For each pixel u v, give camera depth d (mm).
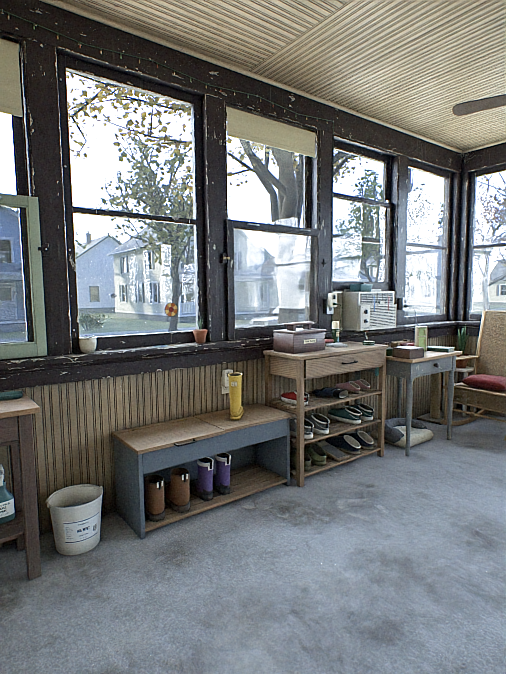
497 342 3908
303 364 2682
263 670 1416
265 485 2669
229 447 2466
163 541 2162
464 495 2618
